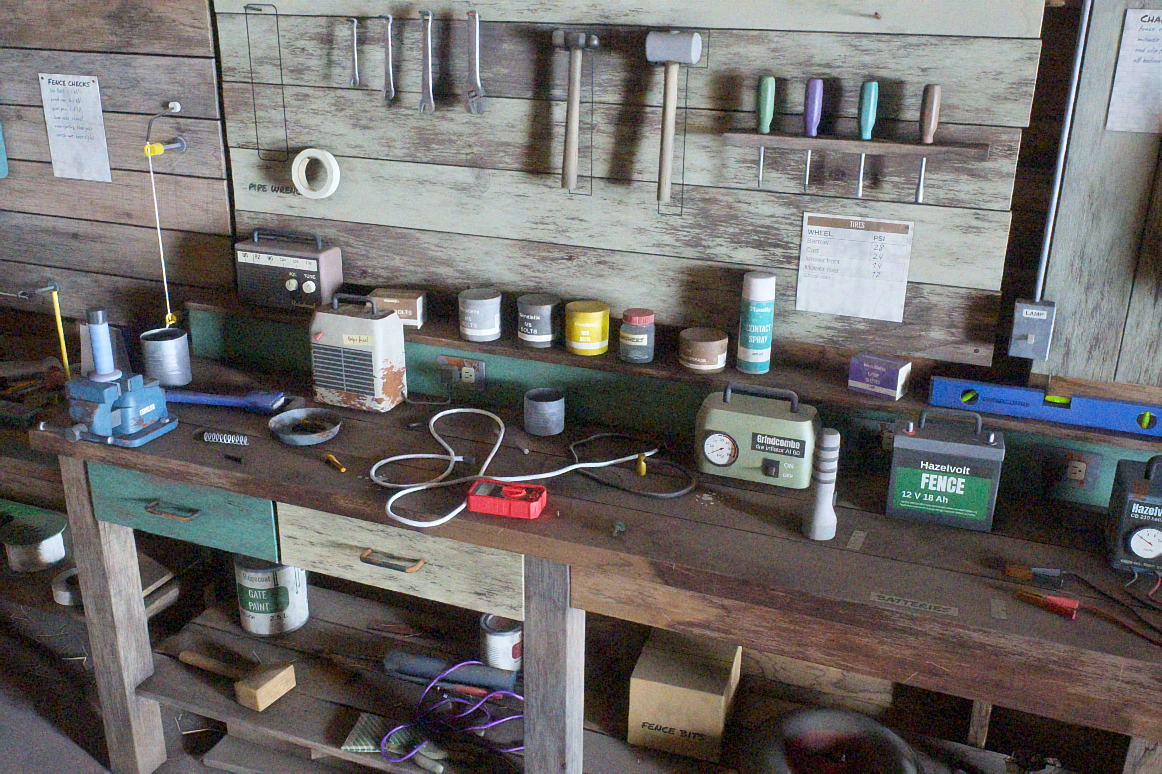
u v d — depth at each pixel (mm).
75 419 2099
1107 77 1846
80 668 2940
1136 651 1539
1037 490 2000
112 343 2584
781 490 2010
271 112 2491
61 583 2750
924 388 2119
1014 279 2112
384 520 1947
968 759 2277
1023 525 1894
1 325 3209
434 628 2704
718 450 2036
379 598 3003
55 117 2730
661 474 2070
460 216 2396
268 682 2391
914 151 1935
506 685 2428
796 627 1749
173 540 3049
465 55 2268
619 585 1851
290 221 2570
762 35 2033
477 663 2484
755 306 2132
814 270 2139
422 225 2439
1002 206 1974
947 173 1991
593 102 2311
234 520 2128
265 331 2554
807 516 1835
